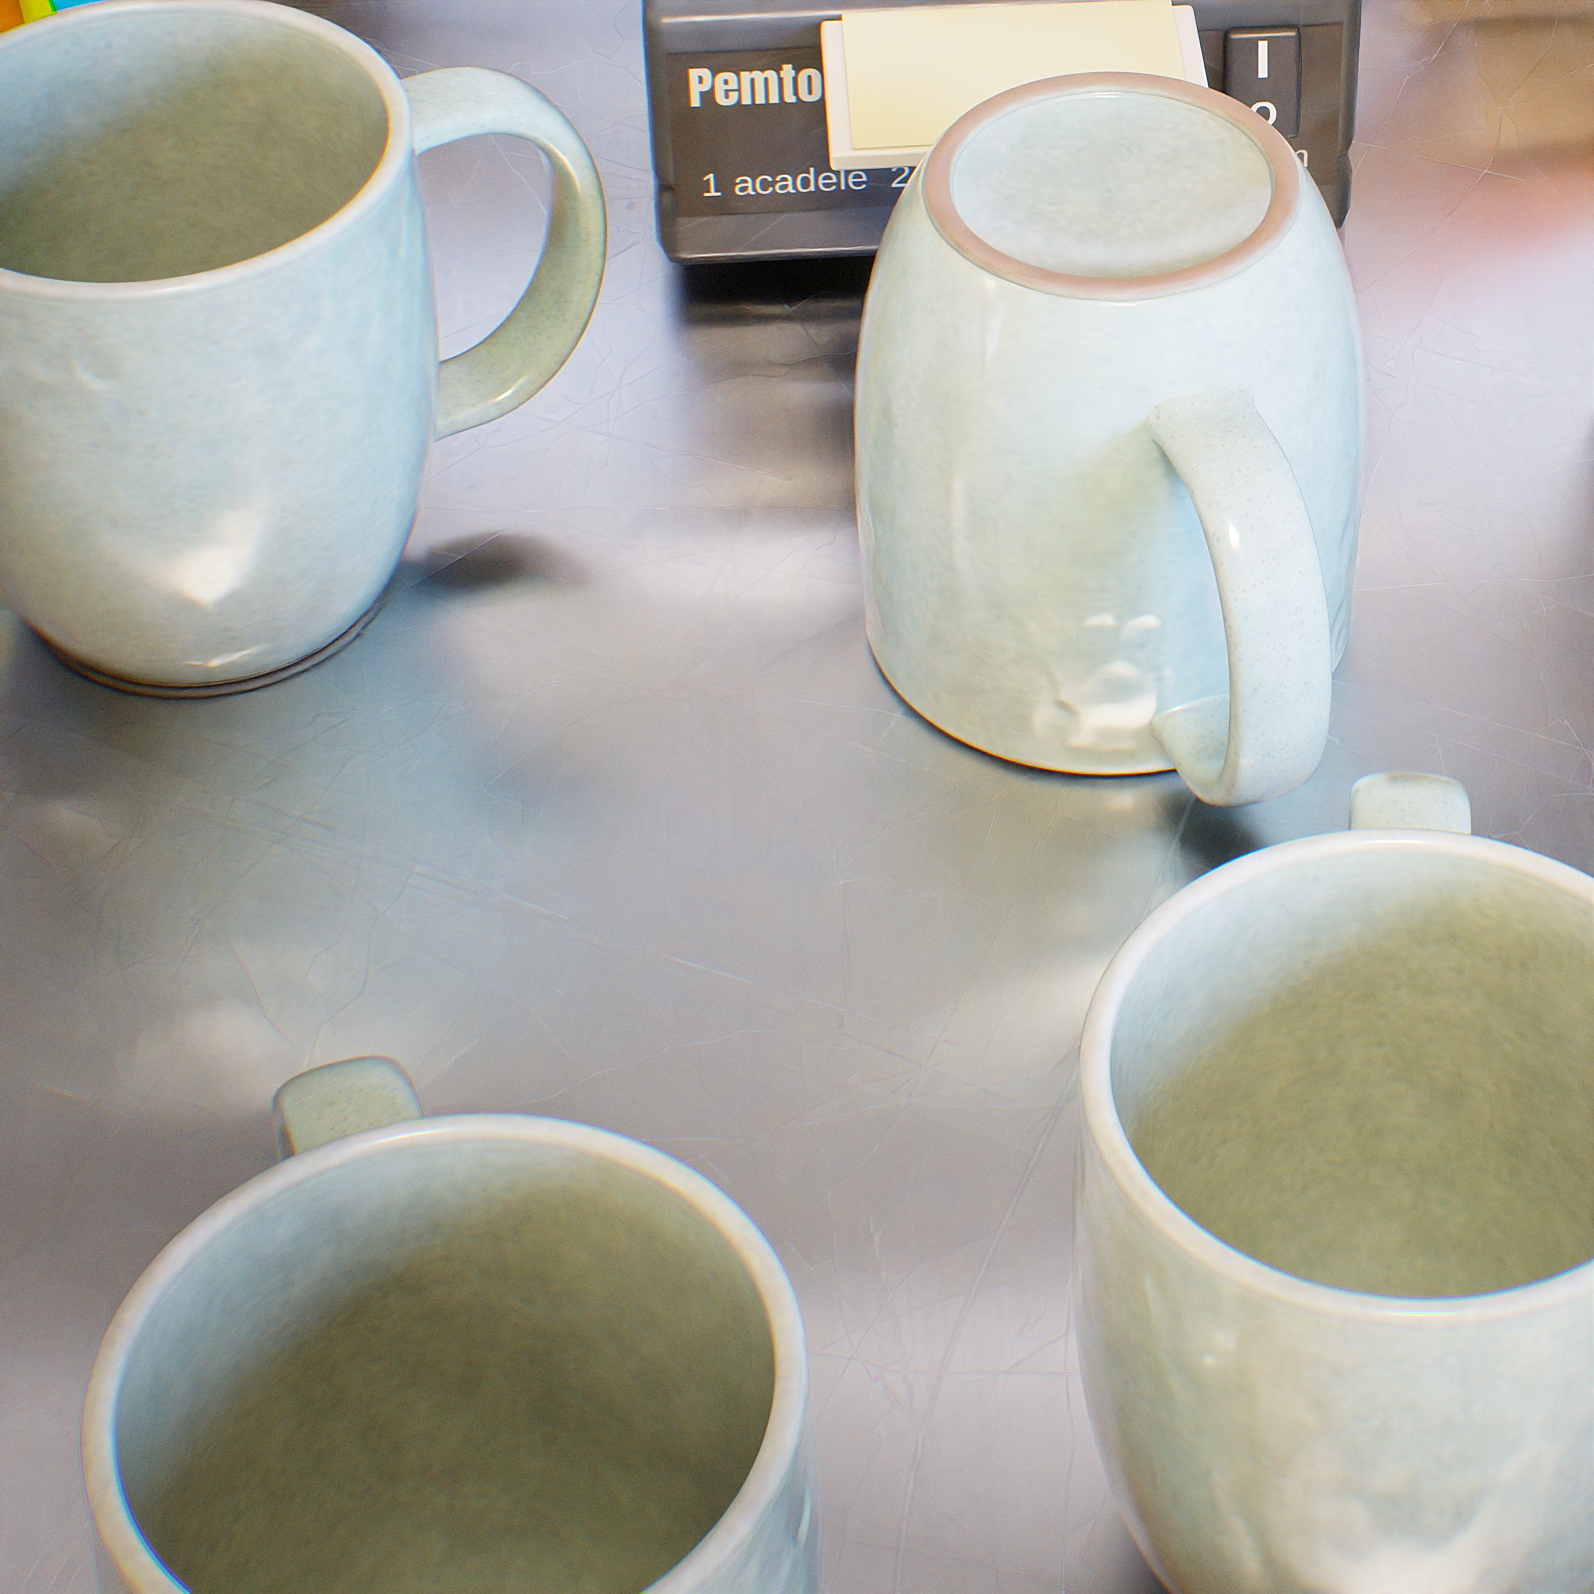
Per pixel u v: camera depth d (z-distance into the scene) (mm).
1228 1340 545
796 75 813
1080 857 723
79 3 789
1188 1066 606
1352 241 859
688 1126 674
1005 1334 644
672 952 703
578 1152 552
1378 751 745
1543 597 777
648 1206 552
